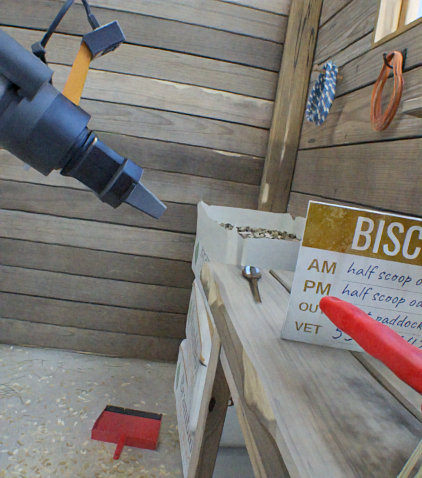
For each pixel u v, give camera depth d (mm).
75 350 1781
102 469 1108
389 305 338
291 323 361
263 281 579
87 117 375
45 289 1698
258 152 1690
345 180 1187
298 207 1577
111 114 1571
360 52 1161
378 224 321
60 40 1473
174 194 1680
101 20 1478
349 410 254
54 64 1495
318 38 1553
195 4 1513
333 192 1265
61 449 1158
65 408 1371
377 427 237
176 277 1766
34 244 1646
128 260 1719
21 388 1432
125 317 1775
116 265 1717
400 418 248
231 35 1560
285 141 1646
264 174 1680
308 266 343
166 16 1510
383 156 980
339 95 1302
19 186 1582
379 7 1056
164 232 1712
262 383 277
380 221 320
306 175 1530
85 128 384
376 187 1000
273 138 1636
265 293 517
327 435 223
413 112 602
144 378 1692
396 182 910
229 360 363
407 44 906
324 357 338
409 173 860
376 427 236
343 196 1189
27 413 1296
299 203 1571
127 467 1138
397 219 317
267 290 534
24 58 308
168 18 1513
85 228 1661
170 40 1534
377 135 1019
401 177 891
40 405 1356
